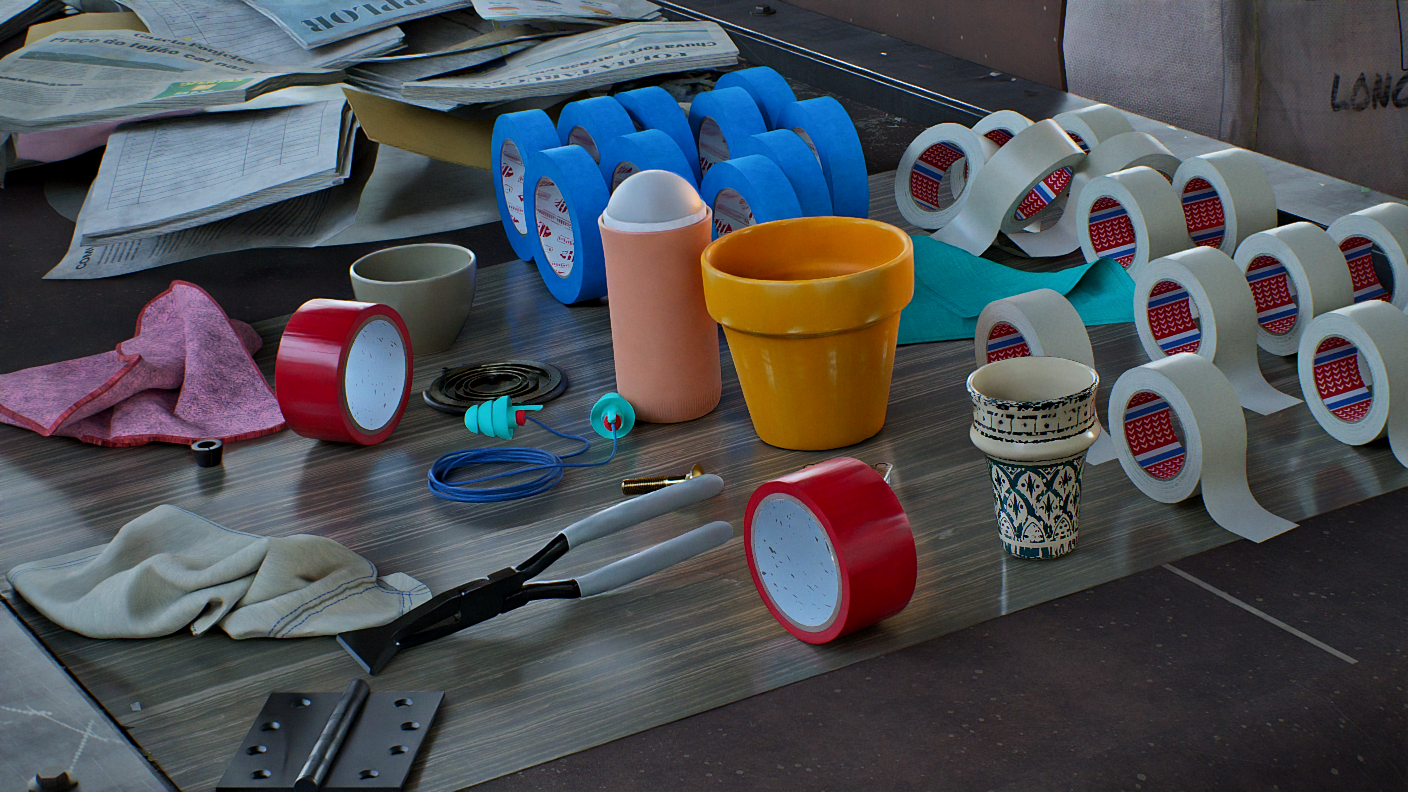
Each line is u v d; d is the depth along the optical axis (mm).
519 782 1628
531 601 1847
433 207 2653
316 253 2552
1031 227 2427
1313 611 1751
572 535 1825
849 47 2928
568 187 2309
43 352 2364
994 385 1856
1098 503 1922
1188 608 1768
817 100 2424
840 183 2385
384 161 2804
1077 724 1642
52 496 2073
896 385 2149
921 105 2767
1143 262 2266
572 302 2355
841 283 1973
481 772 1641
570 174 2316
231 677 1778
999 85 2755
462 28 2973
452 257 2322
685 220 2061
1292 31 3925
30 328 2422
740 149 2364
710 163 2527
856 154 2389
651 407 2102
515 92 2573
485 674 1756
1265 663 1693
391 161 2803
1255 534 1857
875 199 2572
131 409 2162
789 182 2258
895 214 2528
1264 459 1969
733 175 2273
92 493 2072
